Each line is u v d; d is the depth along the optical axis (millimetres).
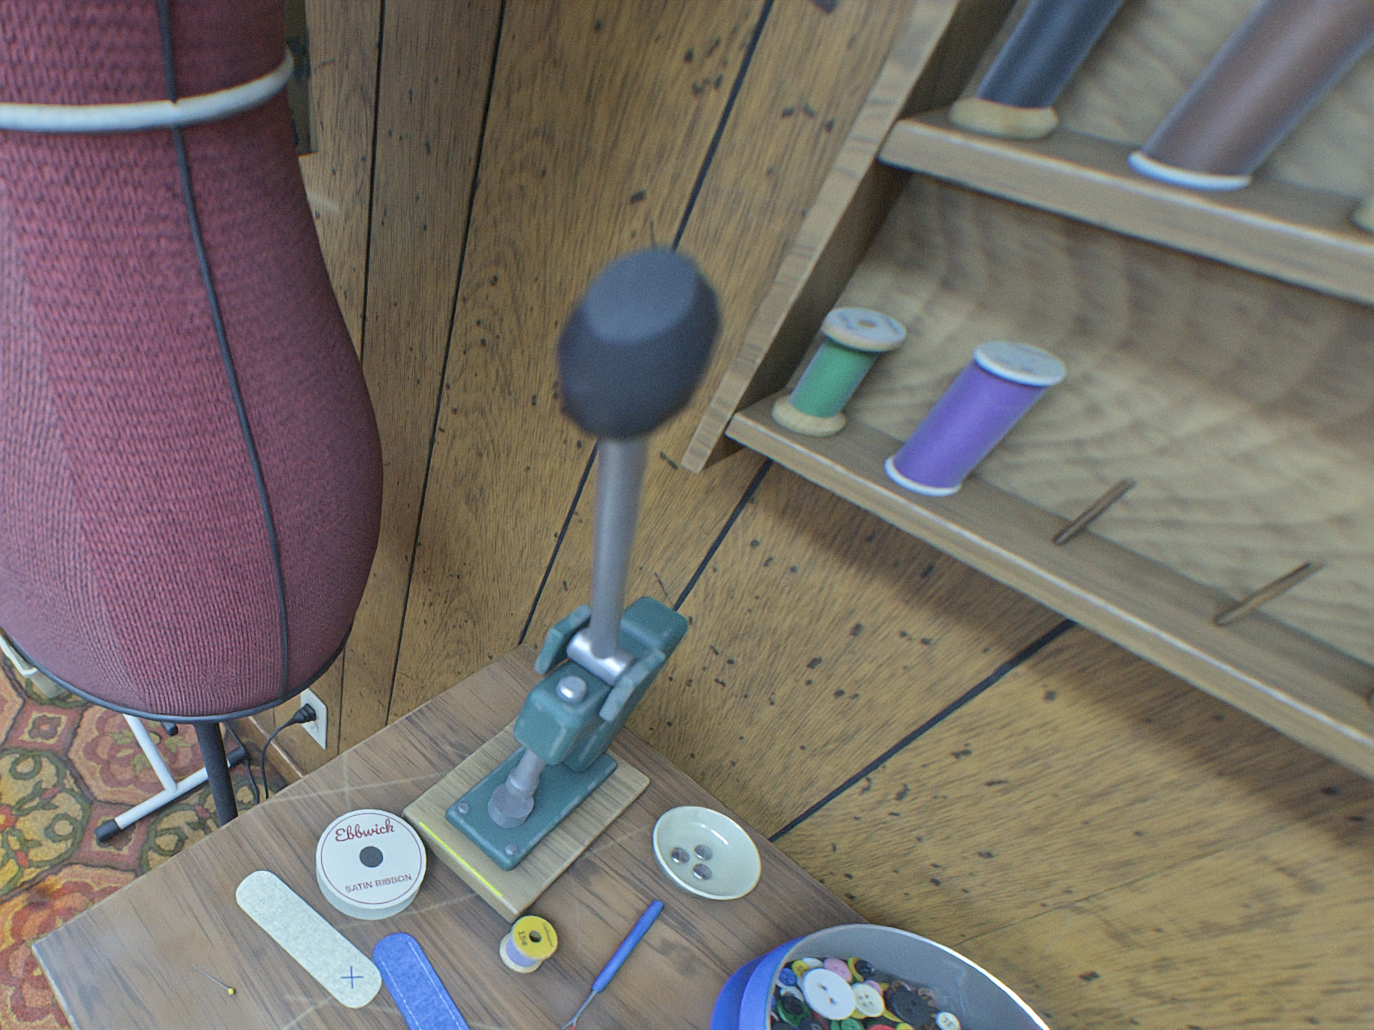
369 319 518
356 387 328
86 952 376
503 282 411
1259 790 262
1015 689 308
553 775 416
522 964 371
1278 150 186
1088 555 244
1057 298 231
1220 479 223
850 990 346
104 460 268
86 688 393
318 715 1031
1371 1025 271
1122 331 224
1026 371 226
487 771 431
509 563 532
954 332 256
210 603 314
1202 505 229
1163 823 290
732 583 392
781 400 292
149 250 231
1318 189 184
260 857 412
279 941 381
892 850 397
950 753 344
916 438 258
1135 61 197
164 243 231
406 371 515
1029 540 248
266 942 382
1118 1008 342
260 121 234
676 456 380
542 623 537
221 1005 362
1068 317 231
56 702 1439
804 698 392
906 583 322
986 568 250
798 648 380
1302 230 167
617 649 289
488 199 391
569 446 433
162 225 228
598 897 404
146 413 259
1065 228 222
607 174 335
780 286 255
